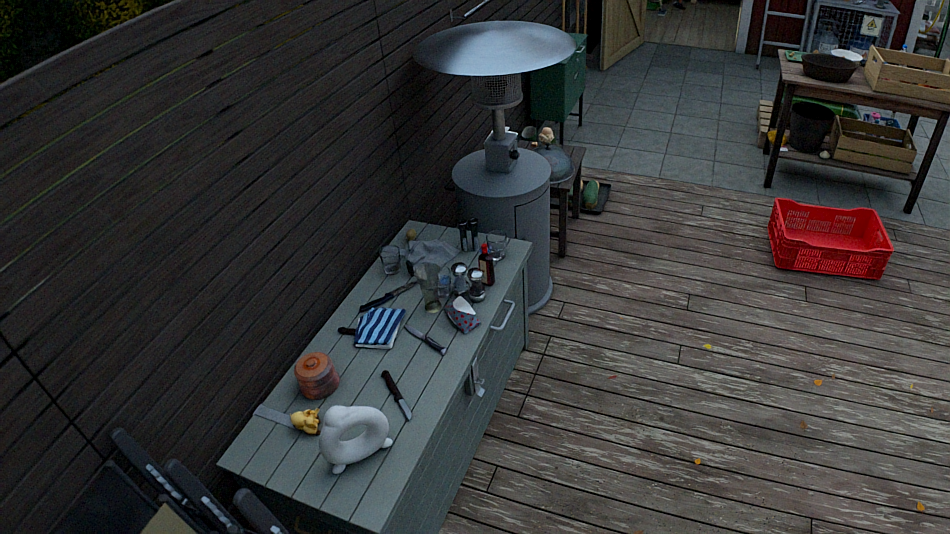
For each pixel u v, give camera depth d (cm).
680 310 278.2
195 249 142.7
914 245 304.6
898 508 189.1
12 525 101.4
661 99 469.6
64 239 106.7
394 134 228.8
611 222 338.0
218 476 165.2
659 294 288.0
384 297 207.5
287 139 168.6
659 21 642.6
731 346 257.9
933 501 188.1
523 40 204.7
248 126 153.1
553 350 264.0
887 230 316.9
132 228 122.8
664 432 225.9
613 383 247.0
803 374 241.8
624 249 317.7
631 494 206.3
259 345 174.8
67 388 113.1
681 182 367.8
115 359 124.2
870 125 342.4
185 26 124.1
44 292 104.1
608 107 461.4
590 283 297.7
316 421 166.3
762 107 420.3
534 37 207.8
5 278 95.4
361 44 193.9
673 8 685.6
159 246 131.3
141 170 122.2
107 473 120.7
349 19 184.0
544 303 286.0
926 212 328.9
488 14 293.7
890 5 451.4
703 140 410.8
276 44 155.0
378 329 193.5
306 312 196.5
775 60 536.3
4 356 97.3
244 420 173.2
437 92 259.3
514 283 215.7
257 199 161.6
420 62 206.4
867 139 348.7
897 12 433.8
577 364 256.7
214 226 147.6
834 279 287.4
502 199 238.2
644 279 297.5
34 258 100.8
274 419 169.5
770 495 200.1
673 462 215.1
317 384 171.0
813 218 312.2
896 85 285.9
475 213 247.3
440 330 194.9
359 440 155.8
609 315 279.0
